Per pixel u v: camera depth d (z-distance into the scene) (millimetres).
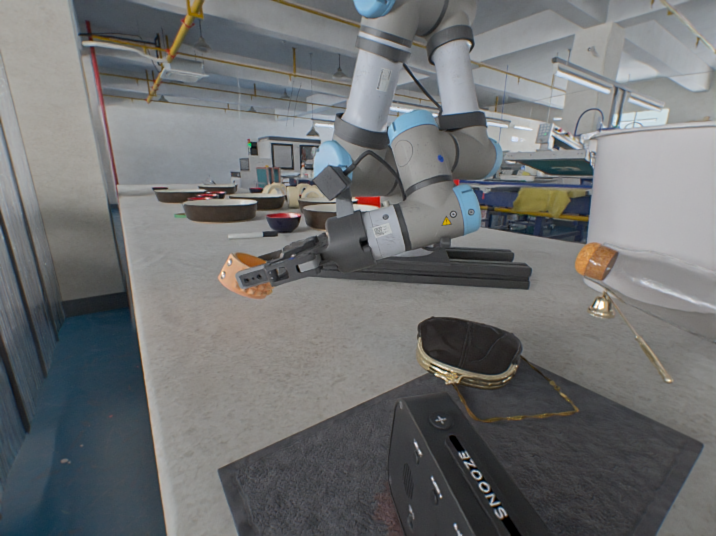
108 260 2379
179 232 1076
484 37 7684
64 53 2022
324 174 353
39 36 1948
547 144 3163
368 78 465
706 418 285
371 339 409
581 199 3725
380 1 407
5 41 1878
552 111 13893
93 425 1348
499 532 120
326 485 213
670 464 234
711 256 470
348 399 301
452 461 150
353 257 405
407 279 618
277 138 8920
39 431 1313
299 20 6559
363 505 201
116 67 10812
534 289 597
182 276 637
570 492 211
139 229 1118
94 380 1633
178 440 252
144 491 1077
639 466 232
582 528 190
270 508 198
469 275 607
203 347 384
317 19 6754
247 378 328
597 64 5947
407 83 9906
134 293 559
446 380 313
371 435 255
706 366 363
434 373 322
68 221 2207
